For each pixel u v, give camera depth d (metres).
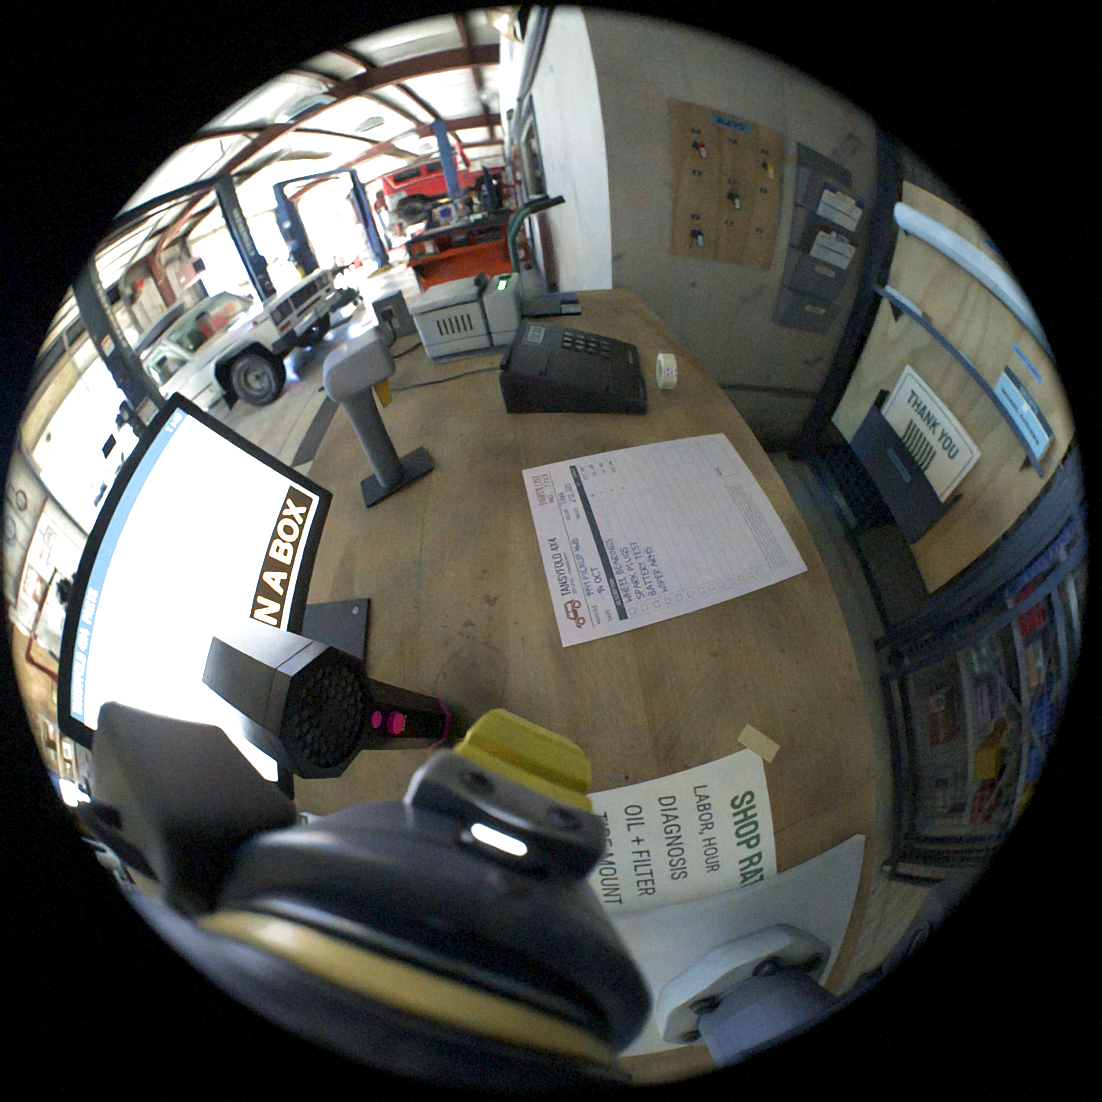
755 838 0.180
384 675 0.295
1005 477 0.257
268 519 0.208
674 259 0.765
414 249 1.625
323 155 2.942
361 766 0.249
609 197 0.590
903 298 0.410
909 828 0.440
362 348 0.255
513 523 0.365
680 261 0.769
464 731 0.264
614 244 0.734
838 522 1.335
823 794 0.183
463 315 0.509
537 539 0.352
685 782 0.221
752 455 0.381
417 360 0.602
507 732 0.056
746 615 0.285
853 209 0.319
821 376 1.118
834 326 0.869
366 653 0.307
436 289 0.527
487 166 8.879
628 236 0.706
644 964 0.118
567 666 0.285
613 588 0.315
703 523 0.339
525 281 3.424
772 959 0.068
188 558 0.138
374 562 0.361
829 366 1.059
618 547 0.336
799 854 0.158
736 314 0.924
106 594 0.071
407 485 0.415
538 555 0.342
